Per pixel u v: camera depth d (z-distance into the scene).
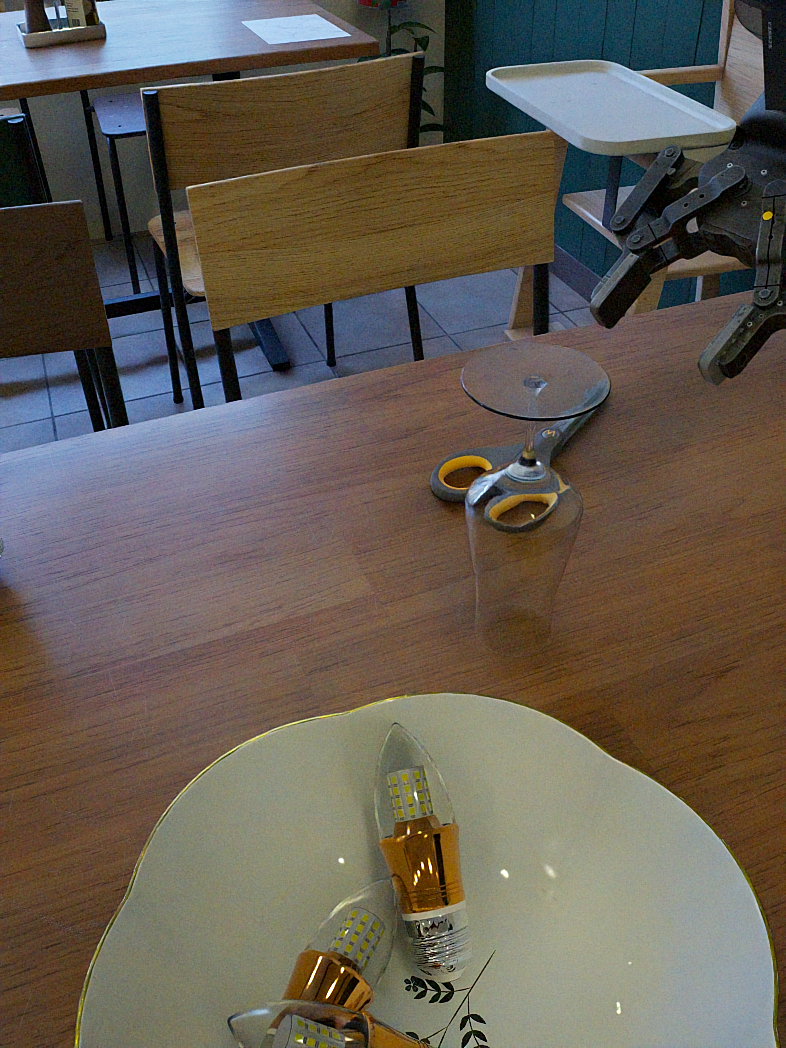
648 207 0.513
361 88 1.450
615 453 0.687
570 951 0.388
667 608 0.561
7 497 0.661
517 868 0.410
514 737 0.407
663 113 1.358
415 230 1.134
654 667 0.524
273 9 2.047
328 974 0.351
